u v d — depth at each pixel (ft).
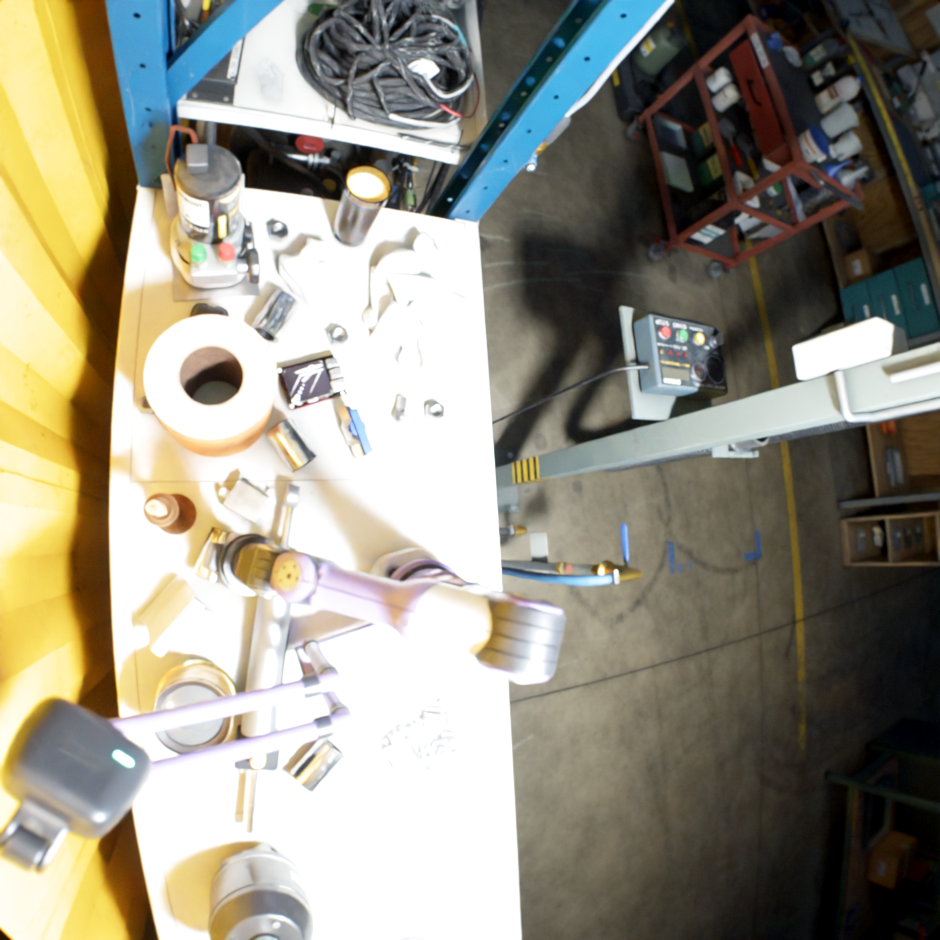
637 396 3.414
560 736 6.288
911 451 10.606
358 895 2.285
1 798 1.447
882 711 9.751
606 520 7.024
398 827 2.432
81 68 2.102
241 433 1.972
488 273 6.780
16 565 1.895
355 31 2.366
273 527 2.412
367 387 2.702
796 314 9.912
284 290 2.581
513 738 6.020
